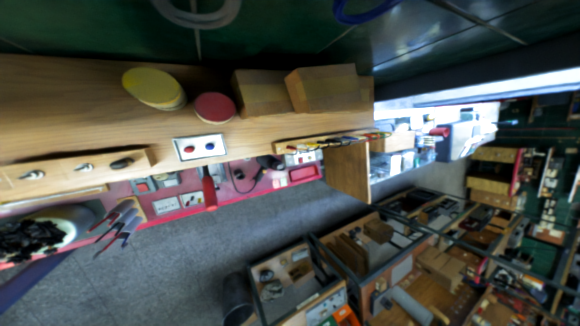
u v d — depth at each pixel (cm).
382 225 224.0
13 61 20.7
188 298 154.3
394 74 52.6
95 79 24.1
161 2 12.4
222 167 68.3
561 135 333.8
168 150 29.6
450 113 143.1
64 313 116.2
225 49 25.5
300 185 193.1
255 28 20.8
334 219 229.4
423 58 39.3
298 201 195.5
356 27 22.9
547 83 163.6
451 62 45.1
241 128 34.8
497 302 148.4
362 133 47.8
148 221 60.6
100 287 123.1
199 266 154.3
